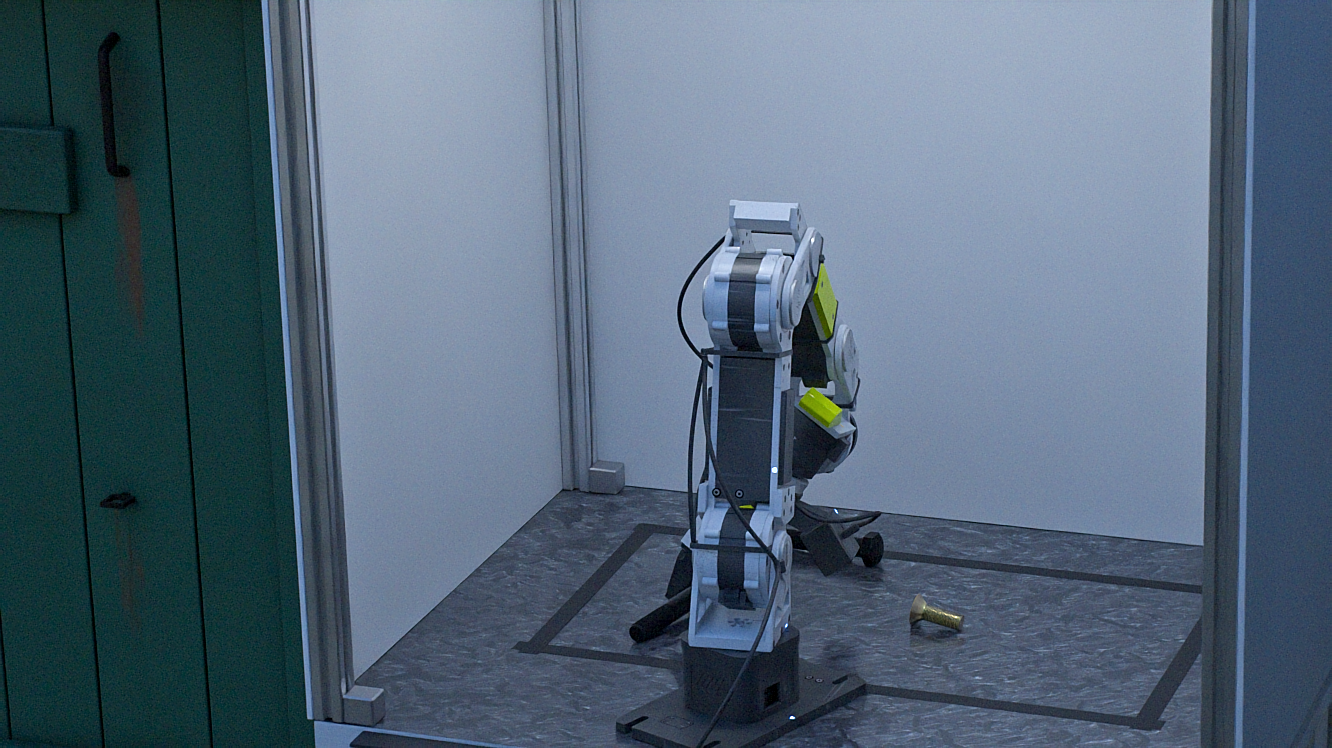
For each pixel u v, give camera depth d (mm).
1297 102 3277
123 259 4626
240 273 4579
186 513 4708
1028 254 3917
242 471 4662
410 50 3690
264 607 4712
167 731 4816
